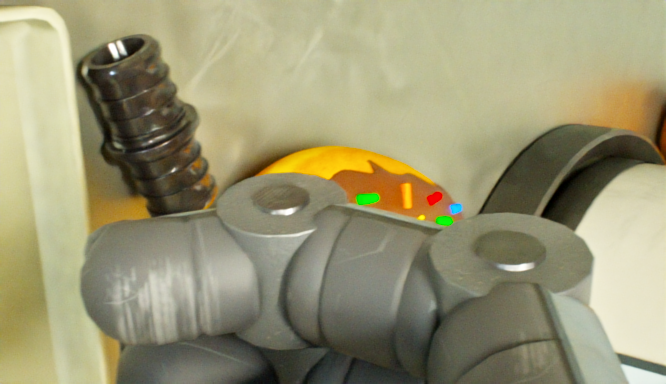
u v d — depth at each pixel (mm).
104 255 103
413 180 252
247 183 112
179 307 102
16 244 200
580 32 387
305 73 265
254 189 111
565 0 373
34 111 196
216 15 236
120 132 205
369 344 99
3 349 201
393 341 98
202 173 216
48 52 189
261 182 112
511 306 86
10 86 193
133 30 218
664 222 326
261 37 249
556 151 357
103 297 102
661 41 452
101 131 215
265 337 108
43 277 206
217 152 244
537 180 345
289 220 104
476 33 328
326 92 273
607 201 342
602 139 365
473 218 102
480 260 94
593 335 85
